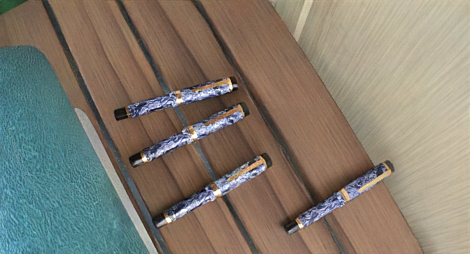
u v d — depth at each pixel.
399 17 0.396
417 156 0.473
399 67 0.433
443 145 0.420
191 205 0.487
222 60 0.549
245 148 0.520
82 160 0.300
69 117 0.311
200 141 0.521
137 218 0.414
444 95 0.387
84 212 0.284
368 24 0.448
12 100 0.291
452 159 0.416
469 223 0.429
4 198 0.267
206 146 0.519
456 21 0.330
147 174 0.508
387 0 0.400
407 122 0.463
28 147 0.283
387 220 0.503
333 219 0.502
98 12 0.561
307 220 0.486
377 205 0.507
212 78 0.542
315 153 0.521
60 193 0.282
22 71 0.304
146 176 0.508
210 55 0.550
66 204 0.280
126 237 0.291
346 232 0.498
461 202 0.429
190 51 0.551
